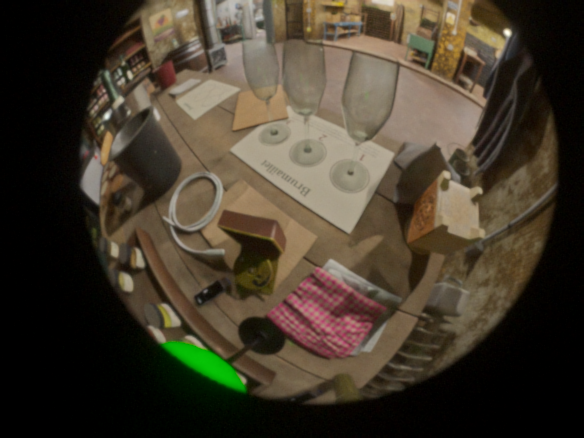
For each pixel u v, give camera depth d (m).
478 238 0.125
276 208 0.267
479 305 0.223
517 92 0.255
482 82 2.952
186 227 0.229
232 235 0.205
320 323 0.153
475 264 0.397
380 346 0.129
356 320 0.154
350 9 3.949
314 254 0.227
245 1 3.643
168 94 0.616
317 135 0.374
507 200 0.375
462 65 2.145
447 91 2.405
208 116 0.439
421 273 0.198
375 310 0.157
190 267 0.192
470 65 2.445
